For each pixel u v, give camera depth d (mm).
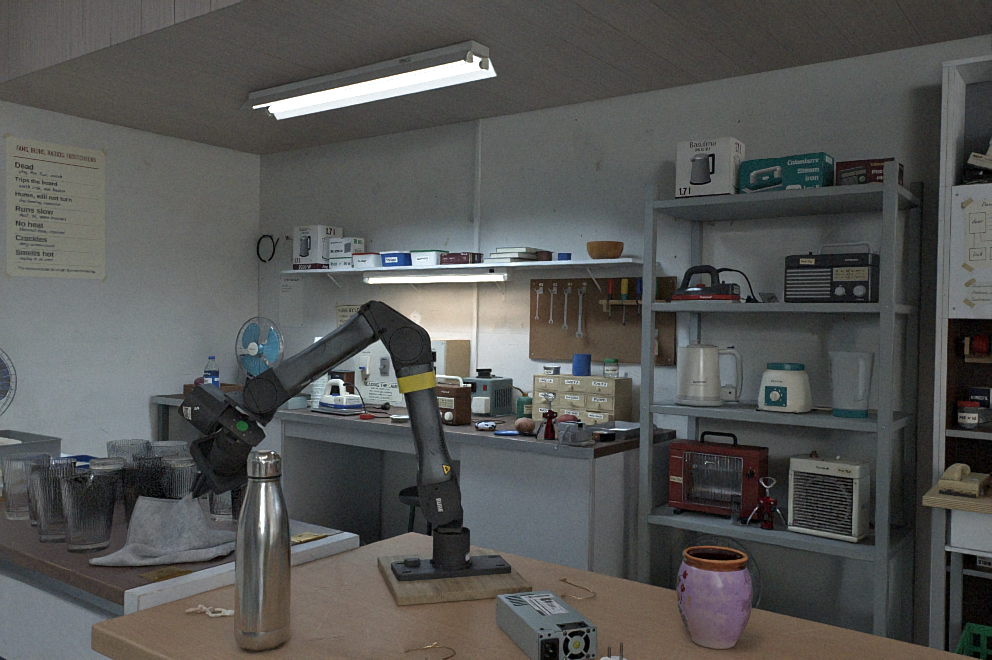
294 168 4752
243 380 4649
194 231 4592
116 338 4244
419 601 1235
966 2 2457
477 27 2723
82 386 4109
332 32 2796
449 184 4070
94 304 4149
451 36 2814
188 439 4589
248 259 4883
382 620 1169
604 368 3557
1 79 3476
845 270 2585
